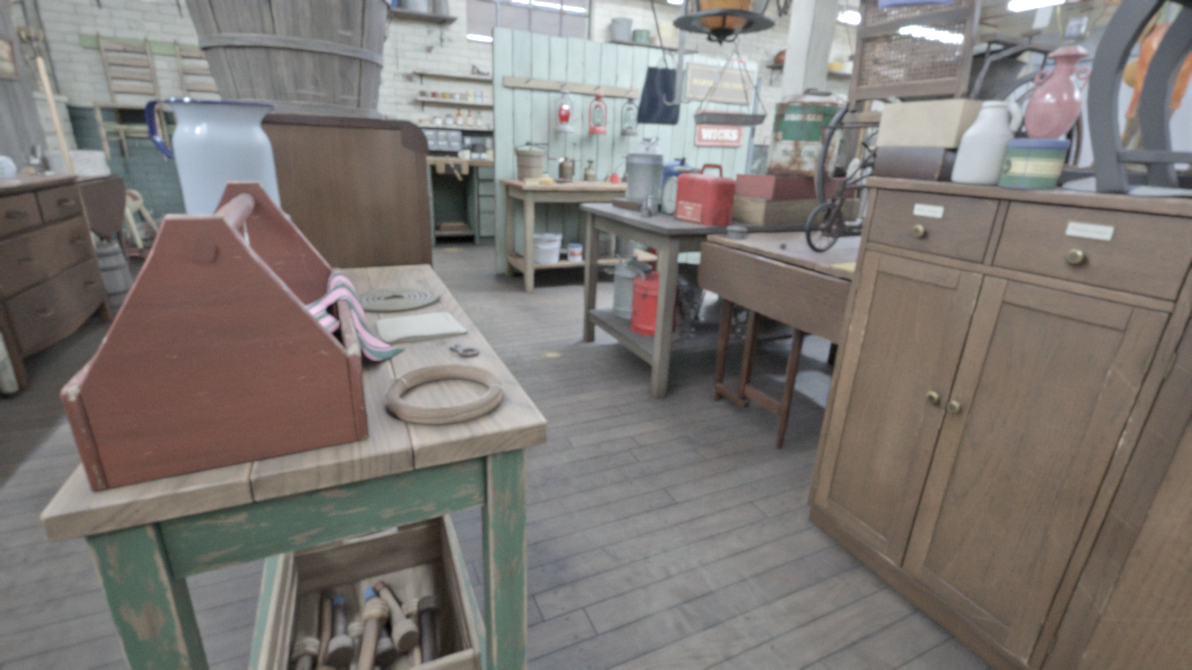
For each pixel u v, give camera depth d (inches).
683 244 87.87
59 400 85.13
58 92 176.86
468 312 138.73
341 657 34.22
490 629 28.53
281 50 45.52
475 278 173.96
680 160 112.59
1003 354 42.92
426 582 42.81
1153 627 36.17
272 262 32.55
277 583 34.17
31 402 84.12
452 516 62.81
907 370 50.58
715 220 87.31
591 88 172.53
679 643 47.85
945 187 45.17
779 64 281.67
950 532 48.37
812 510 64.20
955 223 45.10
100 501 18.07
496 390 25.69
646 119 97.69
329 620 37.97
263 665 28.85
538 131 170.46
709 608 51.69
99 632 46.35
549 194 153.53
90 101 181.02
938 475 48.70
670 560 57.55
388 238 53.42
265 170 33.61
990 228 42.71
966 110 44.41
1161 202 33.34
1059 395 39.74
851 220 101.97
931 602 51.42
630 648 47.16
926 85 68.51
